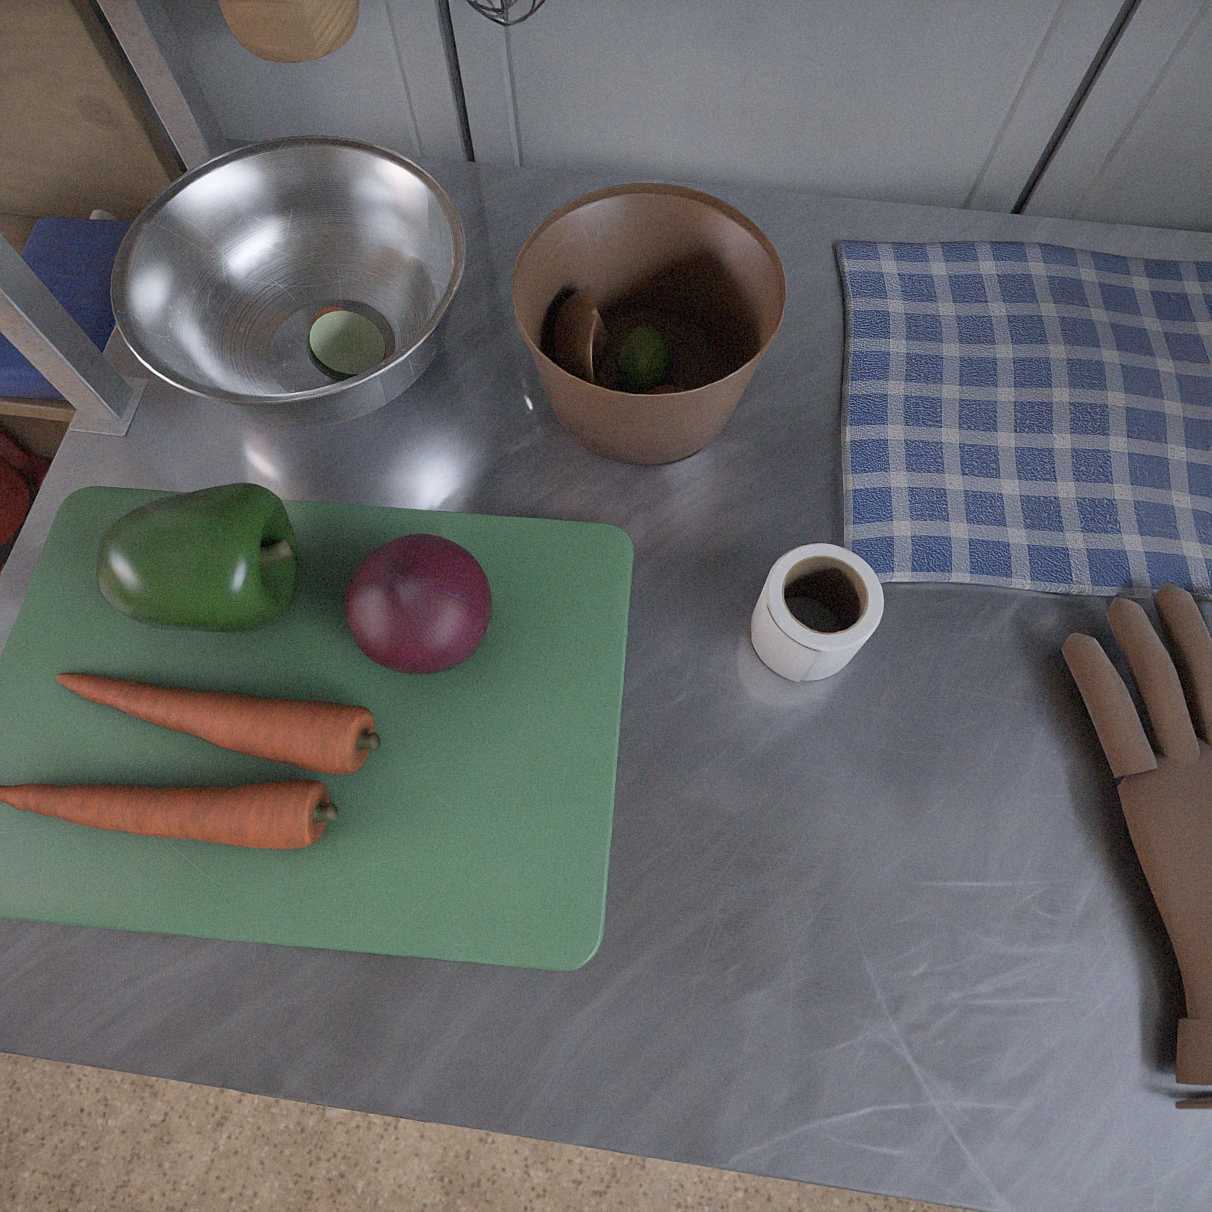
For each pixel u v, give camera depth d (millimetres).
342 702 444
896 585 483
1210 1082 374
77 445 522
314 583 471
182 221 507
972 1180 371
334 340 523
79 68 587
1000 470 508
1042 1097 383
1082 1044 391
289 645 457
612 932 411
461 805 423
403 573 404
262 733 410
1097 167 625
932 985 401
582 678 449
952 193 662
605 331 542
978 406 526
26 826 420
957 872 421
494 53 608
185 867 412
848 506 497
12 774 430
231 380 519
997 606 477
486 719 440
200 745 436
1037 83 575
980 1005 398
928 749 445
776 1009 397
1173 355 541
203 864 413
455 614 412
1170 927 398
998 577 479
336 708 414
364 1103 383
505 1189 1119
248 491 431
